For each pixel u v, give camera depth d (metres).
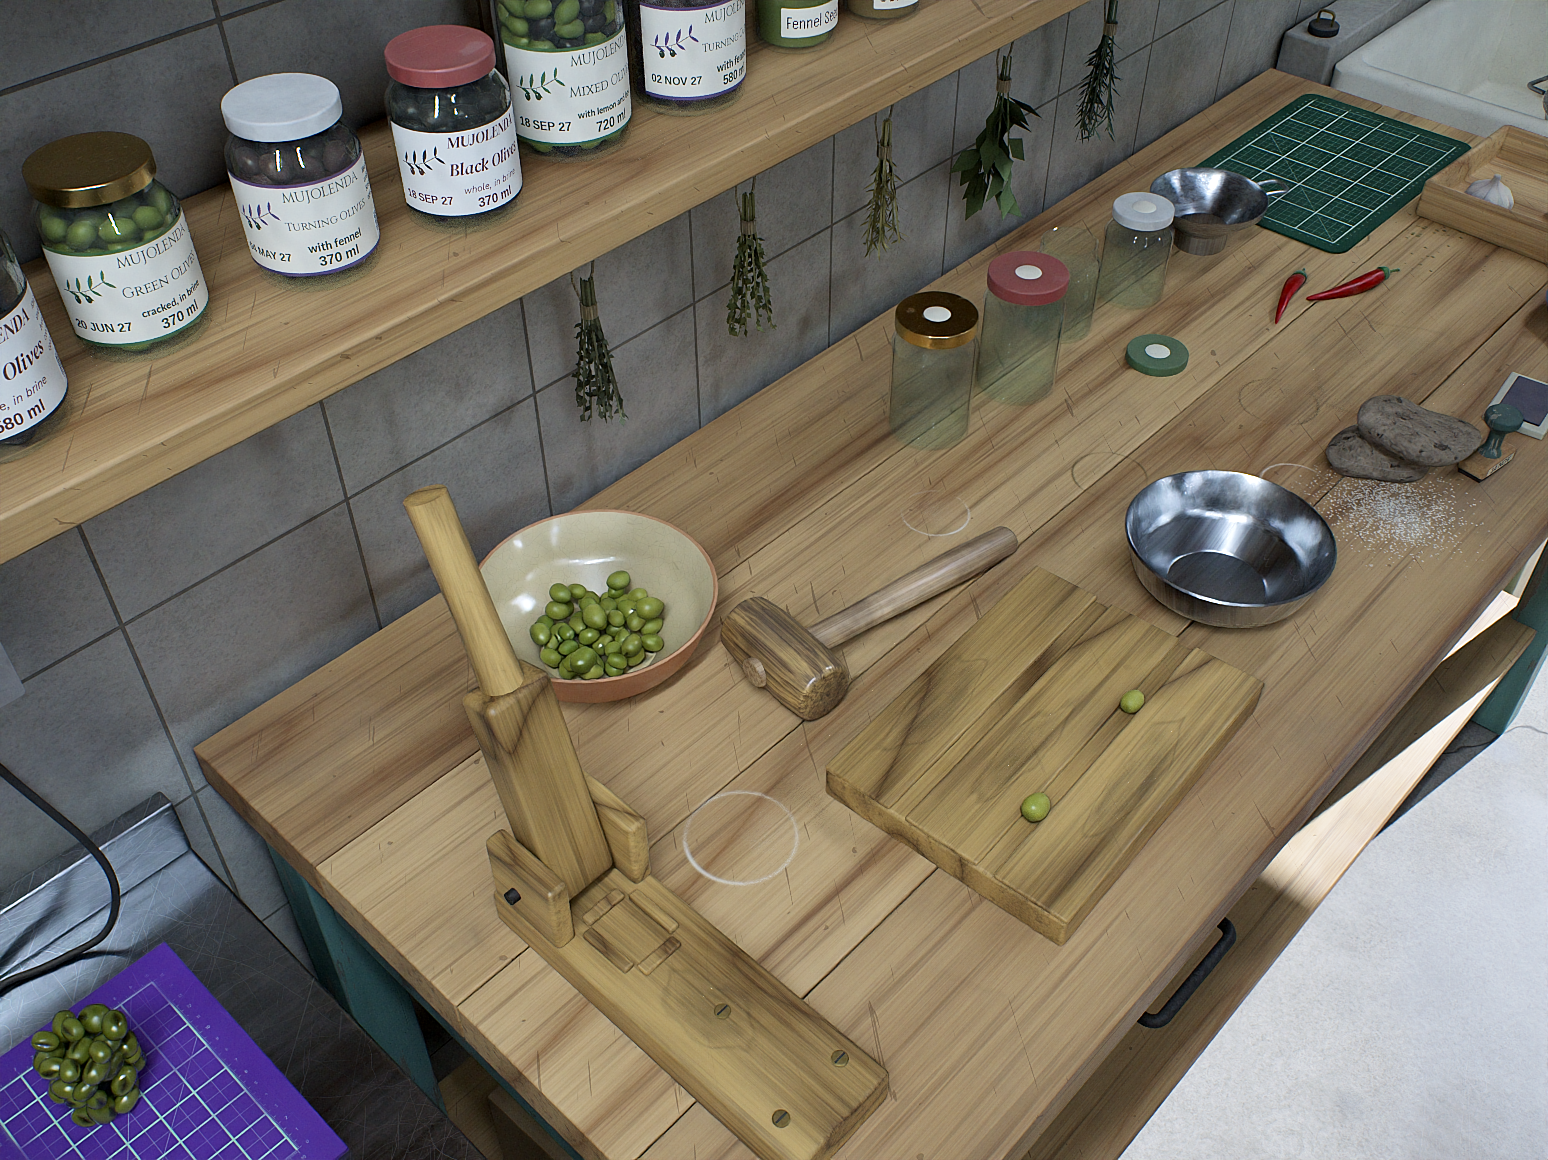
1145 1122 1.660
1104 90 1.833
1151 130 1.975
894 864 1.129
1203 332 1.646
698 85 1.054
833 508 1.432
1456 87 2.442
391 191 0.996
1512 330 1.645
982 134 1.582
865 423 1.529
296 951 1.460
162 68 0.943
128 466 0.796
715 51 1.042
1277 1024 1.981
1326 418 1.531
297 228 0.872
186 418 0.814
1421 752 2.032
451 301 0.908
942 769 1.158
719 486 1.457
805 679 1.197
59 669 1.099
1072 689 1.212
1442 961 2.050
